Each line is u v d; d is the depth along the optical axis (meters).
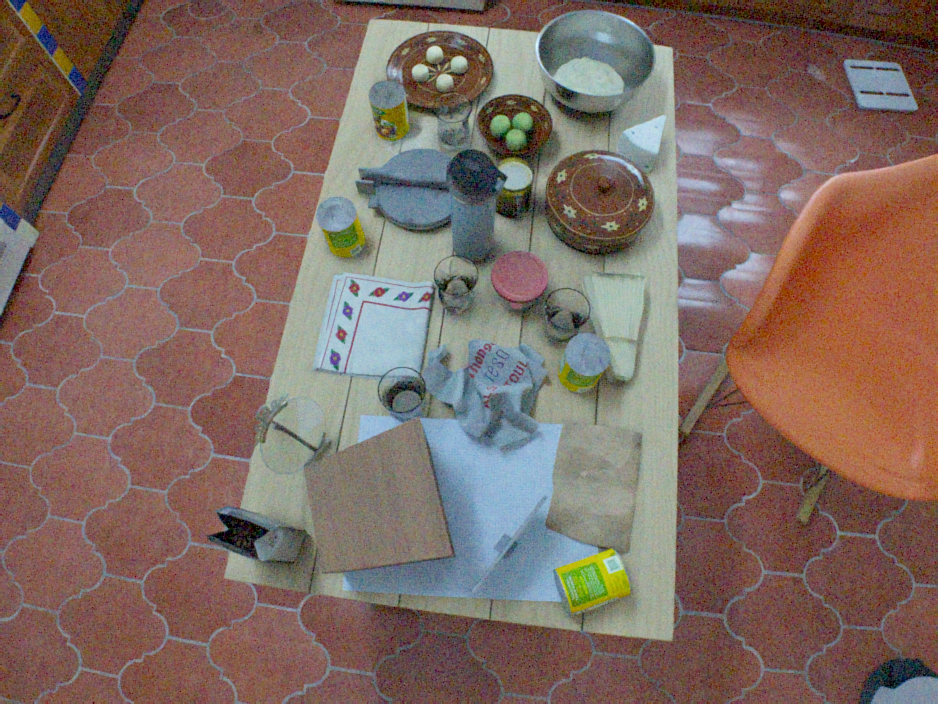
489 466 1.016
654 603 0.933
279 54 2.493
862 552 1.738
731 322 2.021
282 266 2.111
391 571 0.954
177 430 1.895
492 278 1.074
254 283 2.087
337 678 1.630
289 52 2.496
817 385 1.476
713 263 2.105
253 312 2.046
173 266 2.116
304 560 0.961
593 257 1.163
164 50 2.519
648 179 1.148
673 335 1.102
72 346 2.004
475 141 1.268
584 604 0.873
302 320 1.118
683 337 2.001
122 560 1.746
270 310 2.048
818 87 2.418
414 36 1.347
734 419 1.899
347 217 1.082
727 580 1.717
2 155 1.944
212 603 1.703
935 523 1.763
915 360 1.534
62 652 1.646
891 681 1.589
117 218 2.195
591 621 0.925
